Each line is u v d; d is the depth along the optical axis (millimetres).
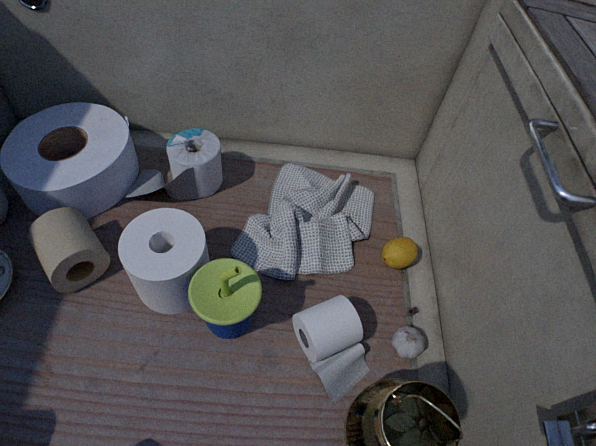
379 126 807
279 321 622
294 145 863
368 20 628
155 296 558
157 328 594
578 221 337
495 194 521
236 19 638
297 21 637
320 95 754
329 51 678
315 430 532
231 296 534
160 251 597
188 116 811
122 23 648
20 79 744
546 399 370
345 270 685
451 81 704
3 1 612
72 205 654
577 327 343
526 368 410
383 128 810
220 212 734
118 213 709
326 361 588
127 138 698
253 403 545
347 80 723
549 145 388
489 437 459
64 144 726
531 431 383
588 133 332
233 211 739
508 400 433
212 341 592
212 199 750
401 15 617
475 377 515
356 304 653
